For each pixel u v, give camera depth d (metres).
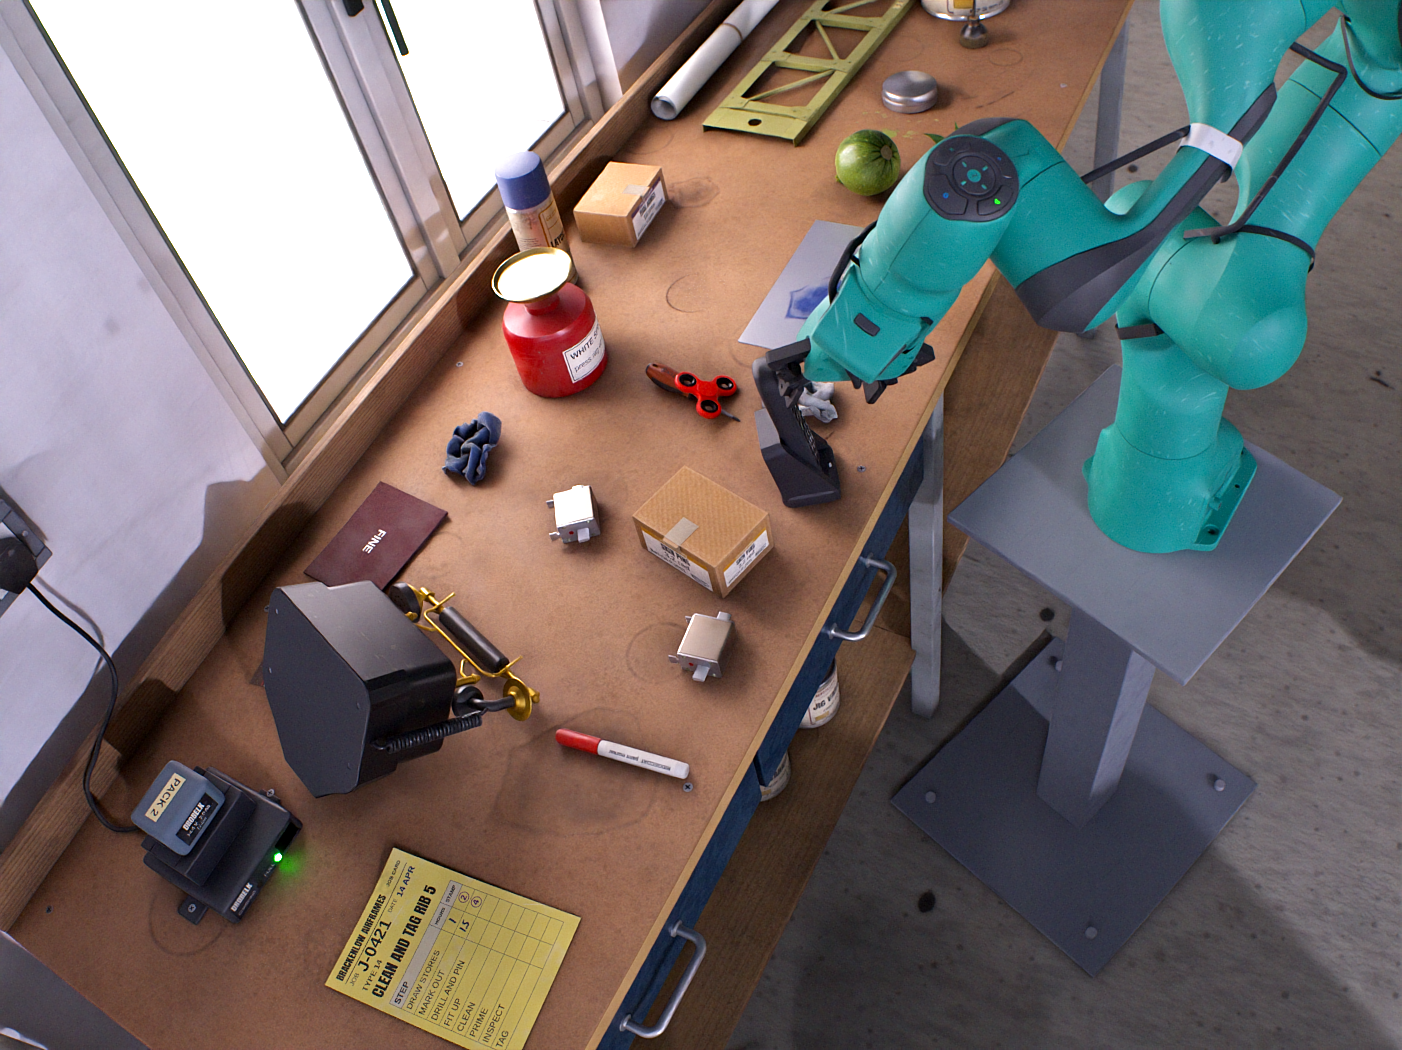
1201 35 0.751
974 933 1.811
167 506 1.289
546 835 1.079
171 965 1.073
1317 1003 1.624
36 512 1.130
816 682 1.329
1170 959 1.717
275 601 1.090
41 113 0.983
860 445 1.275
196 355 1.309
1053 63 1.648
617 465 1.329
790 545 1.215
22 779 1.208
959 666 2.094
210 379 1.287
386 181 1.508
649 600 1.211
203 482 1.327
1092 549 1.253
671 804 1.072
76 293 1.089
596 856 1.057
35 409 1.091
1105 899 1.783
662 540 1.193
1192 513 1.185
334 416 1.556
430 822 1.111
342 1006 1.018
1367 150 0.862
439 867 1.077
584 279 1.540
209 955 1.072
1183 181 0.783
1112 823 1.853
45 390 1.094
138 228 1.189
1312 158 0.873
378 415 1.429
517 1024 0.977
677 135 1.705
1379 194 2.602
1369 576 2.018
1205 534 1.222
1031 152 0.802
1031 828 1.878
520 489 1.338
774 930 1.660
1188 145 0.781
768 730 1.223
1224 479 1.234
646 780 1.092
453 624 1.202
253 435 1.433
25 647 1.166
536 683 1.179
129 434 1.208
